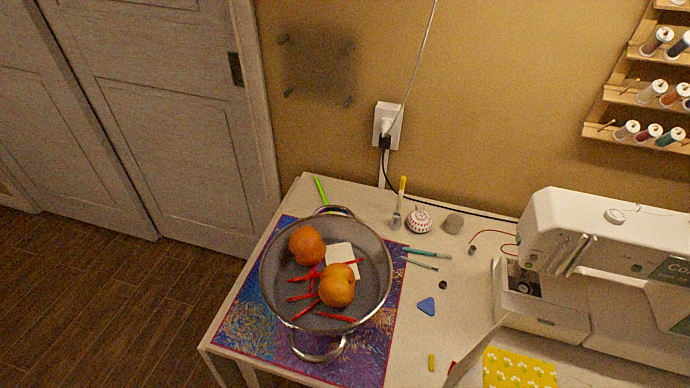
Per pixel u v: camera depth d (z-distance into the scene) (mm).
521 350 708
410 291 797
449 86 804
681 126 718
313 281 796
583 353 706
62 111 1316
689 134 724
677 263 548
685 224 579
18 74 1251
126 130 1350
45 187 1750
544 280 739
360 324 673
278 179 1167
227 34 952
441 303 778
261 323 732
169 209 1622
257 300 768
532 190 919
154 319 1500
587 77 710
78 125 1331
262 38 860
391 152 970
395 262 848
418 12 722
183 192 1500
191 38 993
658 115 718
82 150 1441
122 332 1457
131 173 1517
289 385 1328
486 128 844
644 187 825
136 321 1492
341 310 754
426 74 801
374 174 1040
